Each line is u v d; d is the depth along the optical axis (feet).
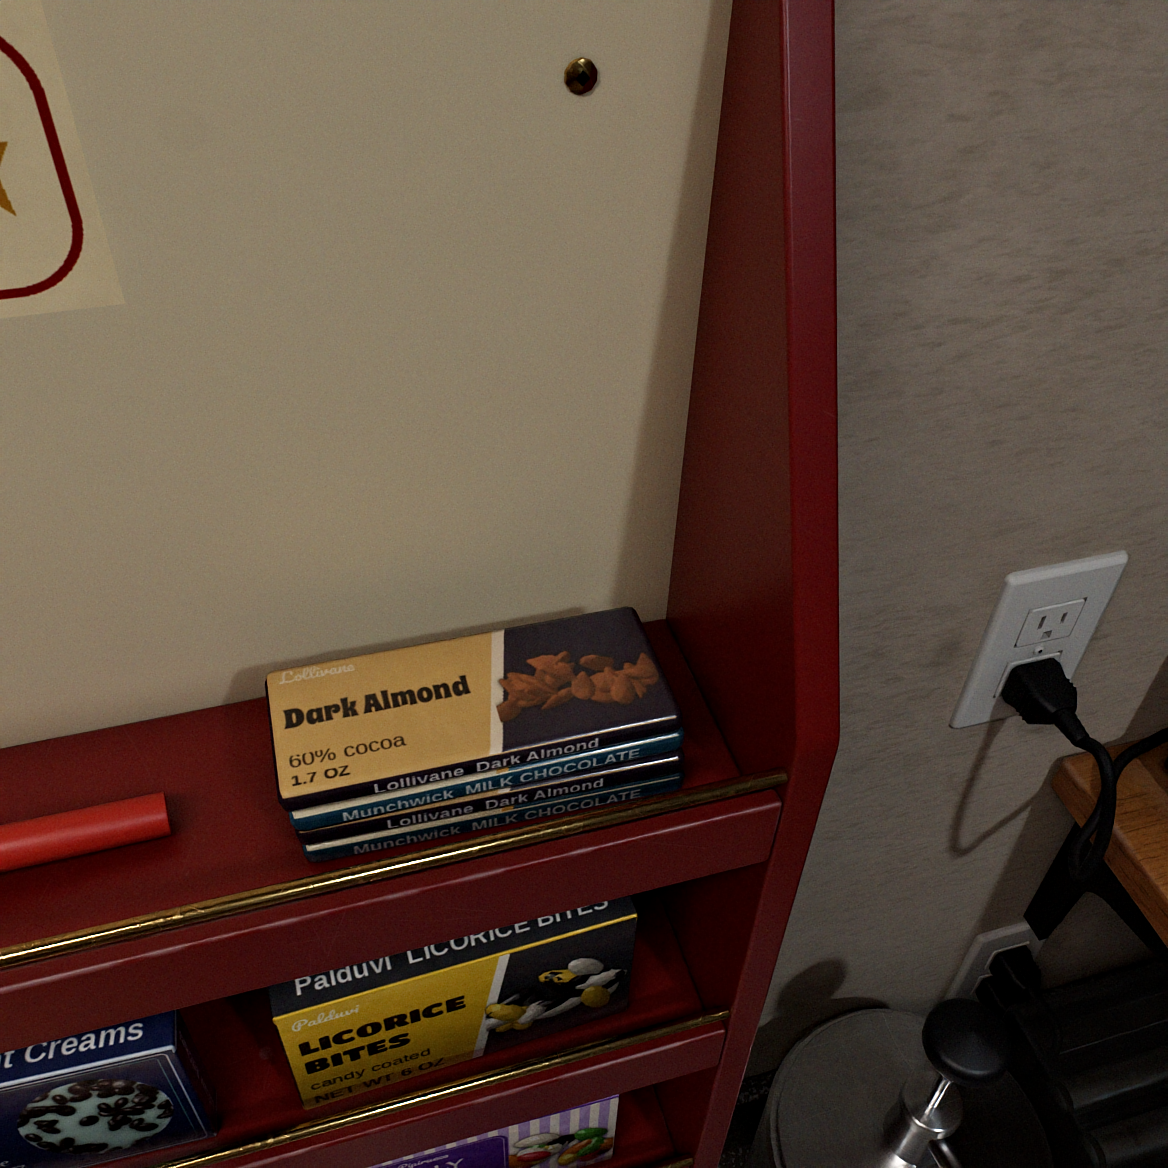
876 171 1.253
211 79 0.968
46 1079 1.399
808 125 1.003
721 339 1.222
